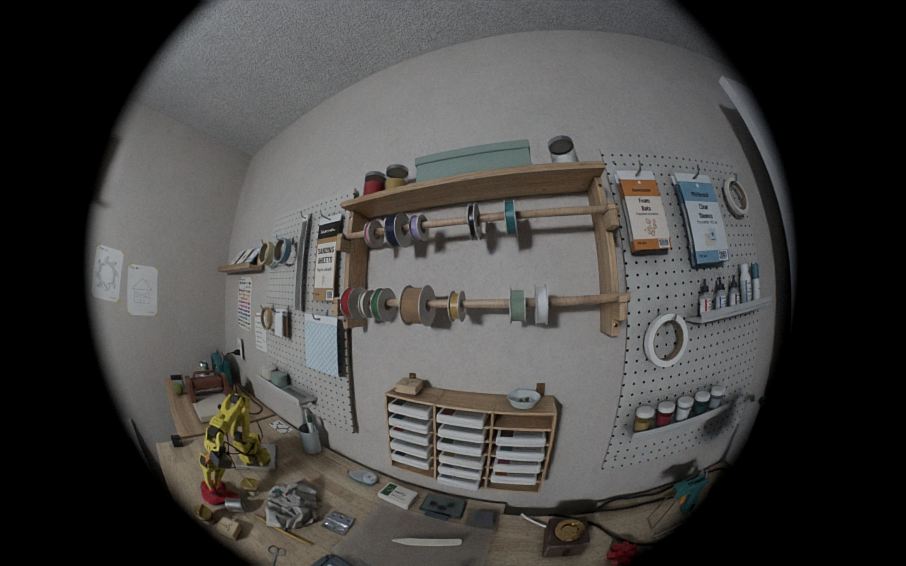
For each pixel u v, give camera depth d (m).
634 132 0.384
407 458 0.387
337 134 0.774
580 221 0.426
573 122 0.451
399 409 0.409
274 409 0.726
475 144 0.541
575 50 0.460
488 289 0.481
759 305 0.143
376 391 0.544
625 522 0.152
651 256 0.337
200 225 0.883
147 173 0.460
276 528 0.165
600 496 0.275
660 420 0.239
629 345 0.332
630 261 0.355
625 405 0.309
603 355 0.369
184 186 0.738
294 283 0.692
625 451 0.277
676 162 0.316
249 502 0.203
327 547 0.169
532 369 0.420
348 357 0.584
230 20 0.241
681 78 0.295
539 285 0.443
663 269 0.322
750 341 0.167
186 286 0.785
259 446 0.408
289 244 0.674
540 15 0.444
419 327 0.526
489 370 0.453
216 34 0.260
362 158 0.685
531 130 0.490
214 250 0.988
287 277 0.714
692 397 0.235
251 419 0.589
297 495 0.287
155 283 0.577
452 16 0.505
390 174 0.556
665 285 0.316
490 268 0.486
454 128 0.572
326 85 0.798
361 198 0.508
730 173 0.231
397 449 0.396
